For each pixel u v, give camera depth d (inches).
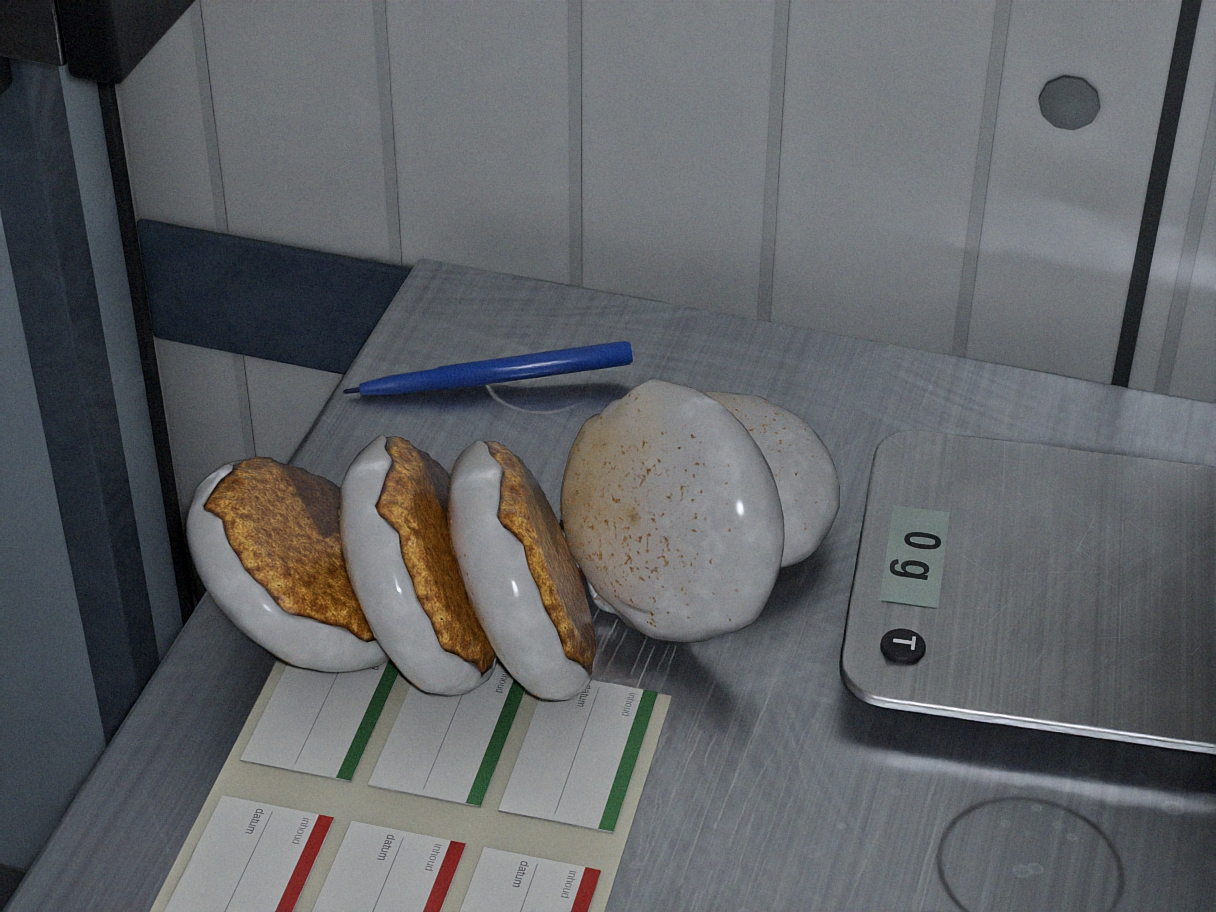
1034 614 36.71
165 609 55.32
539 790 34.63
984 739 35.59
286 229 48.31
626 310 44.10
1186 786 34.87
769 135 43.30
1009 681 35.57
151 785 34.80
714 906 33.08
